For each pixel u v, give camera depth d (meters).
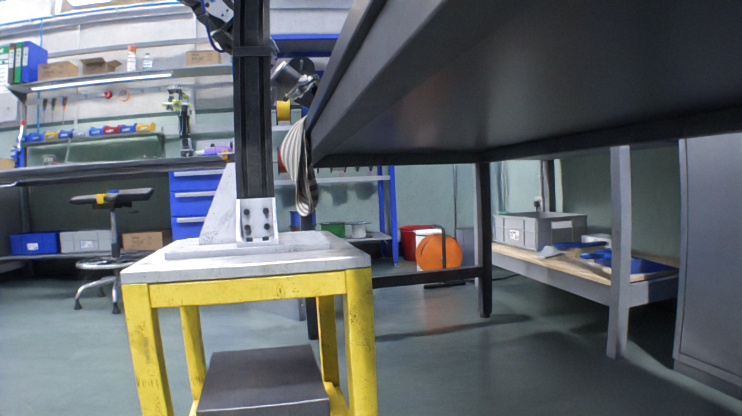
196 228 2.448
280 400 0.594
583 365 1.157
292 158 0.995
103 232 2.630
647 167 1.639
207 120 3.129
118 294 2.313
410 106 0.664
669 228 1.531
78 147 2.952
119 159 3.019
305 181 0.950
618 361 1.147
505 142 1.299
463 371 1.215
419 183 3.437
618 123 0.871
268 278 0.518
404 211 3.425
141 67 3.014
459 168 3.491
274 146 3.228
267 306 1.948
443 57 0.264
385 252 3.346
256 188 0.656
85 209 2.984
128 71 2.726
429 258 2.327
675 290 1.204
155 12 2.994
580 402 0.948
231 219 0.648
